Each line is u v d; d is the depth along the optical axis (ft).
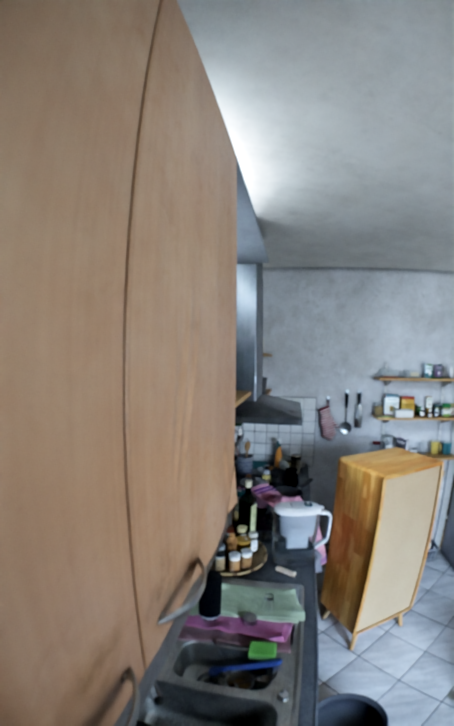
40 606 0.481
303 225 5.819
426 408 7.832
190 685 2.130
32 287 0.513
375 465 5.209
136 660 0.819
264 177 4.158
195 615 3.122
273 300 9.003
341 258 7.699
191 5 1.499
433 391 7.996
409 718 2.795
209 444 1.706
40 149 0.480
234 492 2.409
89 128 0.608
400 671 3.952
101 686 0.611
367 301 8.397
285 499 5.780
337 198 4.607
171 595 1.153
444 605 5.479
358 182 4.040
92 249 0.681
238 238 4.311
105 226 0.723
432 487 5.096
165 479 1.123
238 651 2.608
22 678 0.381
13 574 0.435
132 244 0.862
